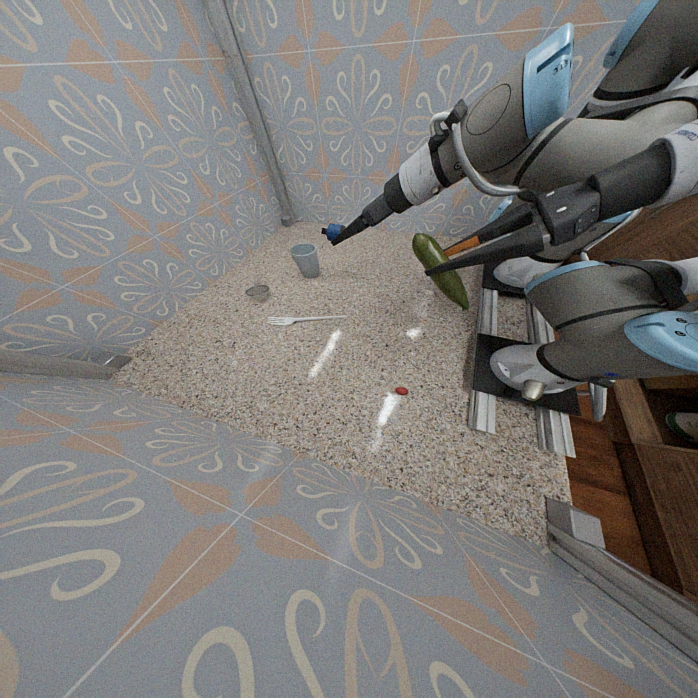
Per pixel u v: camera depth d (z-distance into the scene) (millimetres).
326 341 451
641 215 1065
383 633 101
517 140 166
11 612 72
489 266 528
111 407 281
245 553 122
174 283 496
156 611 84
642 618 169
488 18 310
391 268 596
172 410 346
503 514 270
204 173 462
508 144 170
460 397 364
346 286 558
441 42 341
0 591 77
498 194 216
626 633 150
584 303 231
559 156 184
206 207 496
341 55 384
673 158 122
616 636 144
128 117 329
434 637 107
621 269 228
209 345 459
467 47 339
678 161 121
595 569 211
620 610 174
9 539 94
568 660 116
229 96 448
